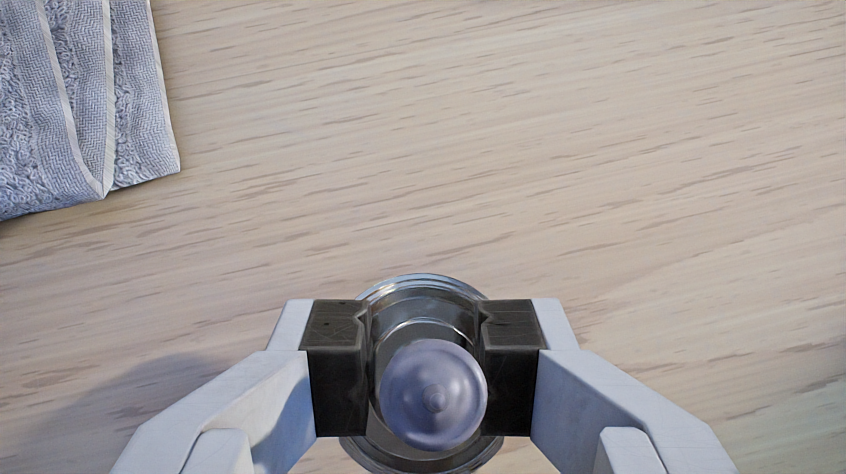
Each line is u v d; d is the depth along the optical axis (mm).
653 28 165
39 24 141
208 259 147
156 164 145
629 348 146
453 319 117
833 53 165
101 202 149
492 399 87
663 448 63
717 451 63
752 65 164
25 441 137
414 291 115
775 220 154
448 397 70
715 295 150
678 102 160
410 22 163
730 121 160
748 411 144
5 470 136
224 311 145
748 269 151
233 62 158
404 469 108
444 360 77
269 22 161
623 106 160
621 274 150
